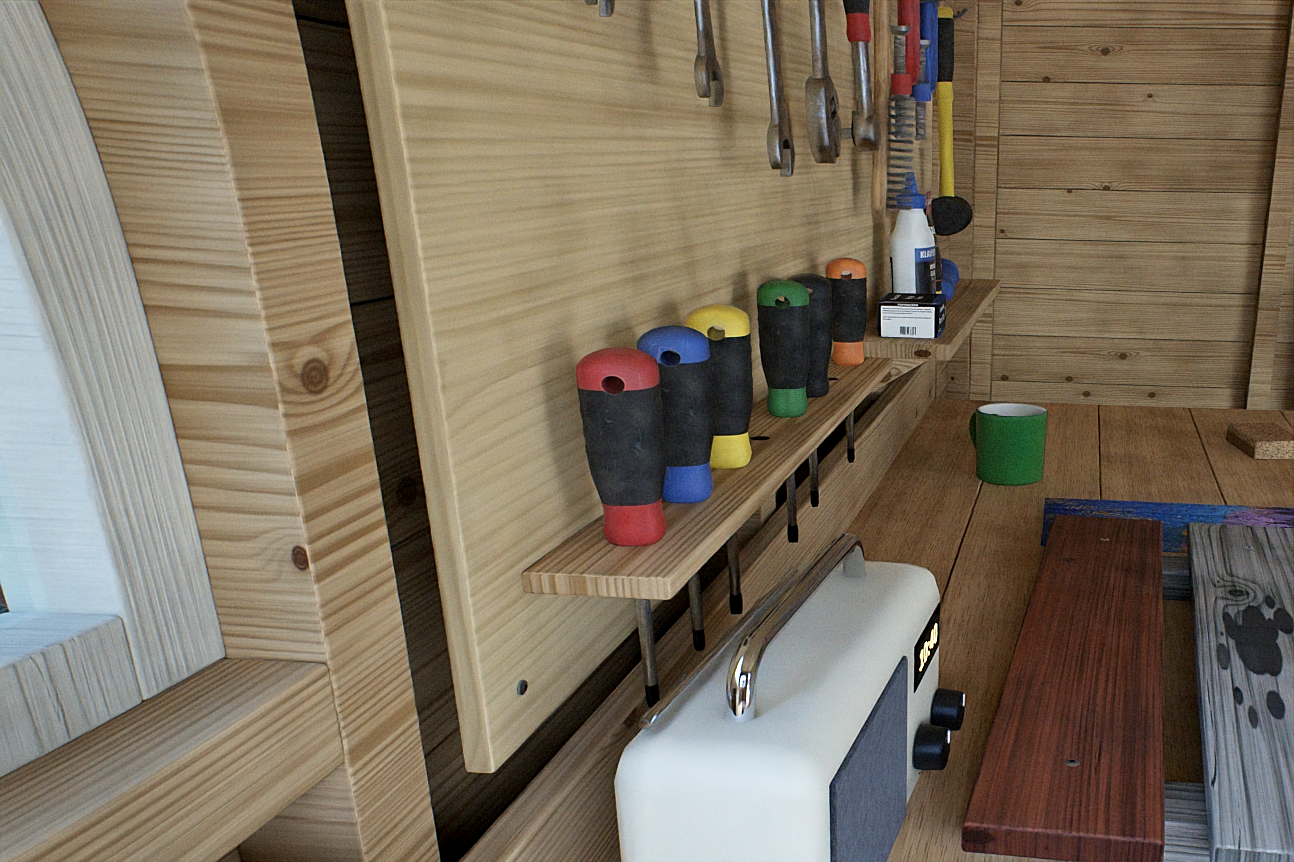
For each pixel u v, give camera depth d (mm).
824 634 576
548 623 527
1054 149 2498
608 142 562
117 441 353
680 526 560
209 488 382
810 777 462
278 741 379
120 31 334
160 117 341
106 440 350
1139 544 1009
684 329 568
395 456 515
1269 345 2565
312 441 386
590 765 569
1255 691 734
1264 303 2534
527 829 511
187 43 333
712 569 961
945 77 1513
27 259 325
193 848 347
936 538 1159
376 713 431
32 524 351
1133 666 766
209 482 381
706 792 460
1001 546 1139
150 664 371
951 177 1561
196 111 340
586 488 558
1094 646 796
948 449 1514
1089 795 610
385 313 502
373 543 423
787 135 725
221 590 395
